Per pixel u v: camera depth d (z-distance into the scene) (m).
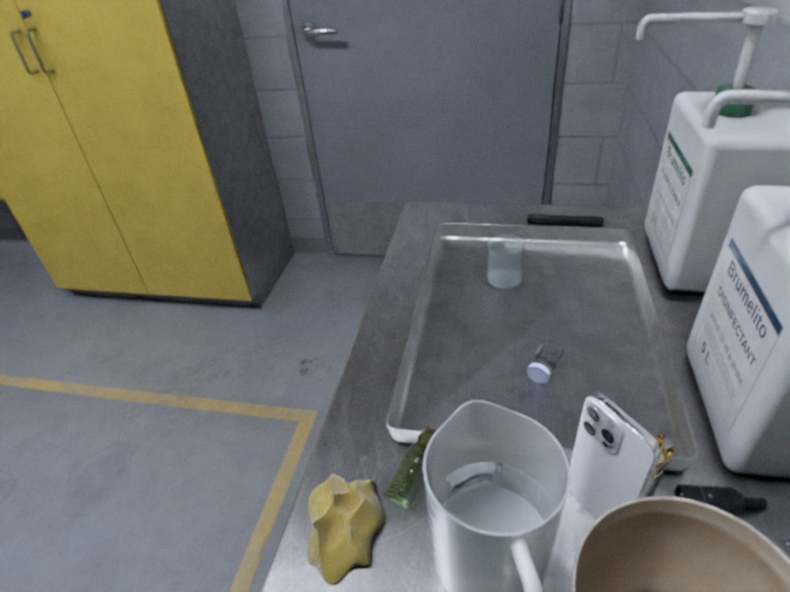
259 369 1.953
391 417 0.576
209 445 1.691
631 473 0.413
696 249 0.684
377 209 2.320
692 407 0.581
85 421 1.811
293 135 2.177
